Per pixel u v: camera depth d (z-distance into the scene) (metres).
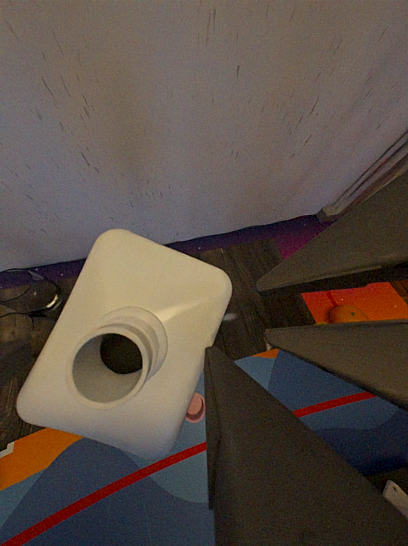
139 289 0.086
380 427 0.480
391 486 0.411
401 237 0.074
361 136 0.480
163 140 0.354
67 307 0.090
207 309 0.090
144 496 0.405
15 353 0.083
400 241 0.074
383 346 0.066
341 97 0.385
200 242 0.643
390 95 0.418
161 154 0.374
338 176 0.582
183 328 0.086
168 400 0.087
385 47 0.346
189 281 0.092
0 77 0.262
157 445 0.089
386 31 0.331
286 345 0.079
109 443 0.091
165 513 0.400
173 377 0.086
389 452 0.465
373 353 0.067
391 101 0.431
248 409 0.057
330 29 0.306
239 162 0.432
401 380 0.062
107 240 0.091
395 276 0.083
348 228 0.084
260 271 0.613
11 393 0.452
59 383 0.084
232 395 0.062
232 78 0.309
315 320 0.565
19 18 0.234
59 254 0.552
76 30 0.246
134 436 0.089
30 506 0.397
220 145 0.390
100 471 0.414
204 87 0.307
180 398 0.089
